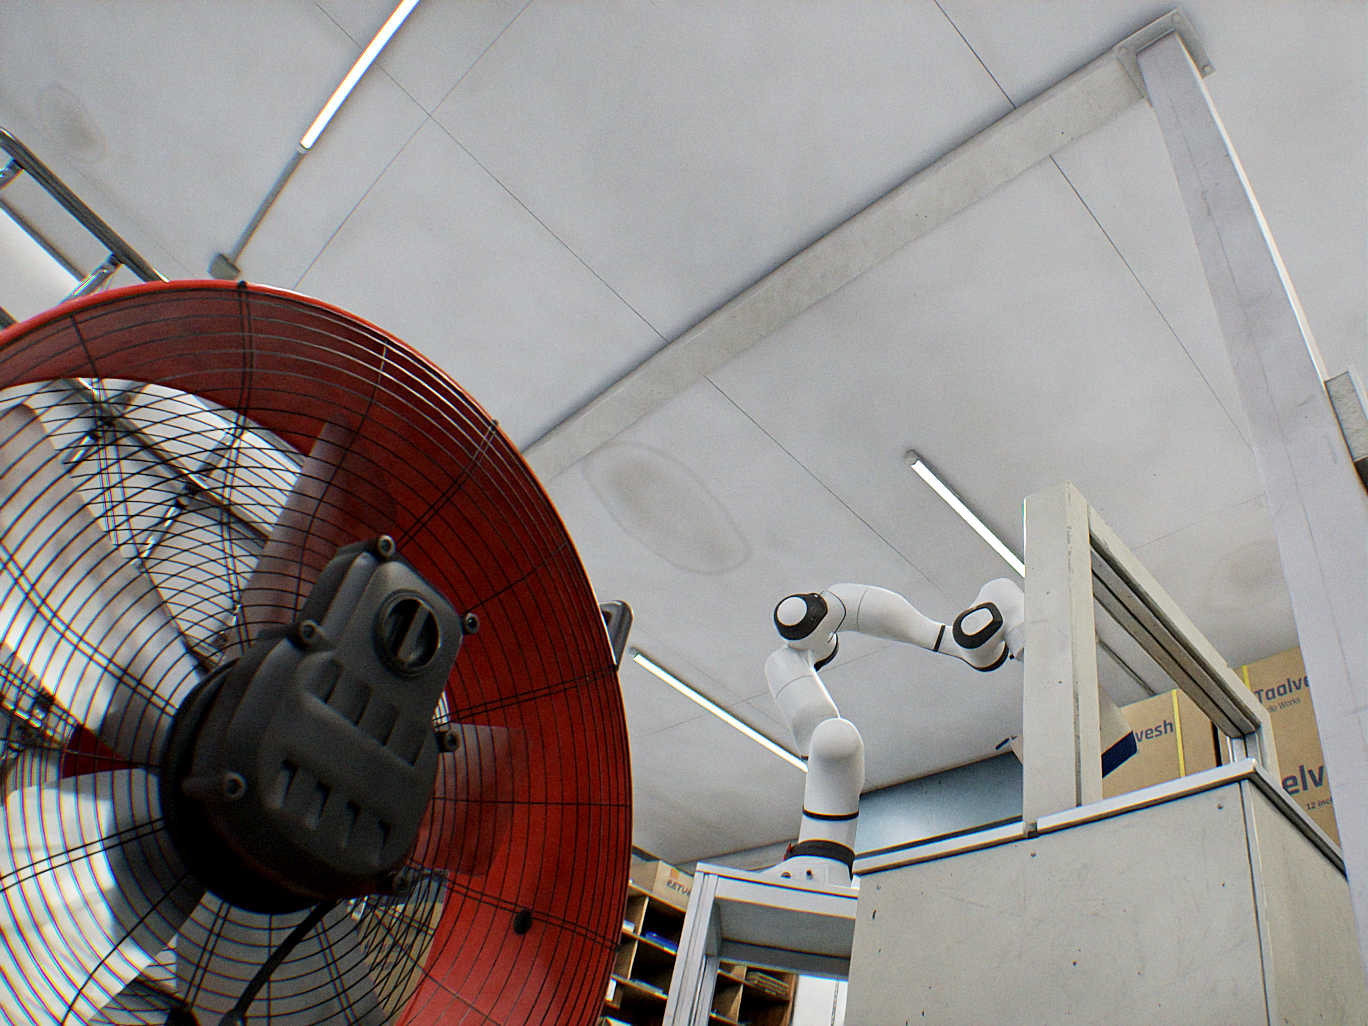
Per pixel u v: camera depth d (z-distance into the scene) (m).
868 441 2.872
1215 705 1.967
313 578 0.650
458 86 2.151
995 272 2.430
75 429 1.042
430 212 2.410
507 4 2.004
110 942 0.381
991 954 1.068
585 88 2.147
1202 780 1.043
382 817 0.515
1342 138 2.085
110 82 2.135
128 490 1.086
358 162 2.308
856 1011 1.125
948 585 3.318
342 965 0.558
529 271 2.528
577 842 0.708
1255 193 2.208
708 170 2.284
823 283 2.404
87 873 0.423
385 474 0.785
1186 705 2.512
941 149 2.205
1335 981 0.996
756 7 1.994
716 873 1.451
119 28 2.023
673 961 3.859
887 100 2.130
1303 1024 0.857
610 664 0.806
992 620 1.917
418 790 0.548
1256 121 2.082
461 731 0.728
